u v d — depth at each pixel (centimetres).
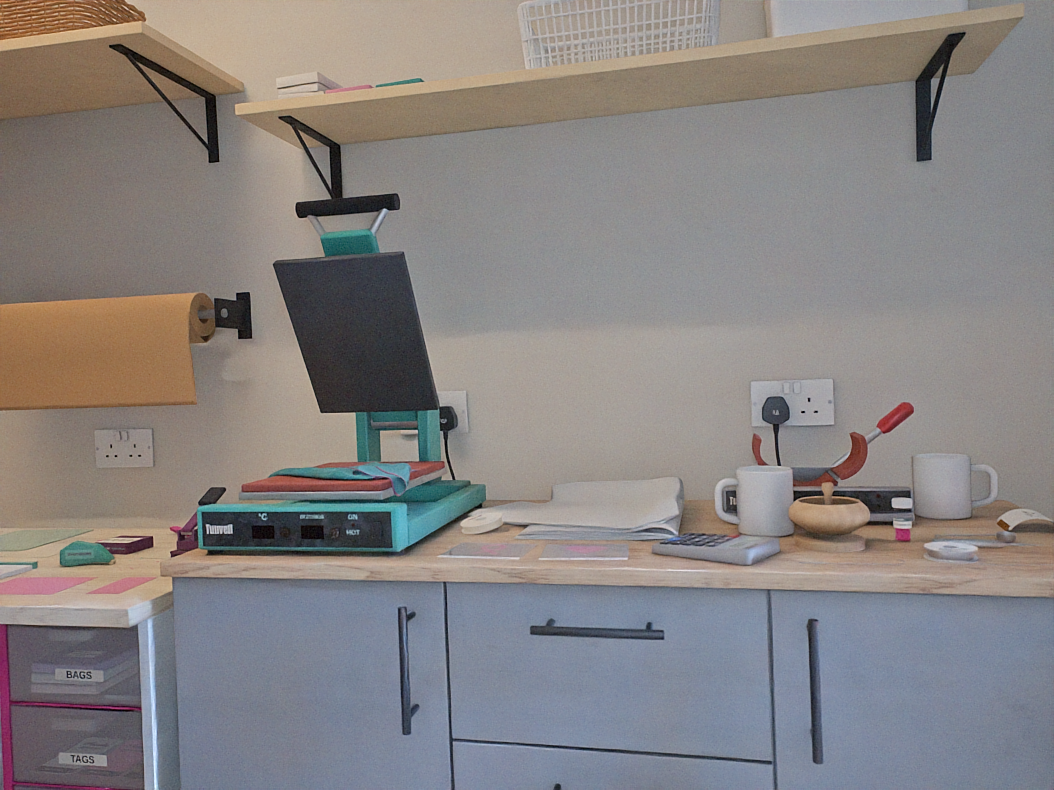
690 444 159.7
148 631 123.7
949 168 147.7
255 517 122.3
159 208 184.0
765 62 135.7
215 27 179.2
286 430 179.1
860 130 150.7
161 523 187.0
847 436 153.2
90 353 173.8
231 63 178.7
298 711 118.6
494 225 166.9
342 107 149.6
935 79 147.7
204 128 180.8
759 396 155.6
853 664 101.2
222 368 182.0
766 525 121.7
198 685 122.1
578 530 126.1
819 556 109.2
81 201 188.4
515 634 110.8
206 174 181.1
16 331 177.4
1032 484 146.6
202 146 181.0
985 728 98.2
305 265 138.3
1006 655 97.4
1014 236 145.8
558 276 164.3
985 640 97.8
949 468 130.1
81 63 159.8
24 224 192.1
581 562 110.5
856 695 101.3
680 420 159.9
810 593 102.0
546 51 160.0
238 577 118.9
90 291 188.8
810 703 102.6
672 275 159.2
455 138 168.0
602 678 108.4
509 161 165.7
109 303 173.7
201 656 121.8
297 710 118.6
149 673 123.9
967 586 97.1
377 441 163.8
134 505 188.4
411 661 114.4
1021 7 122.6
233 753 121.2
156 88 161.8
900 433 151.1
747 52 131.4
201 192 181.5
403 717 110.2
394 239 171.8
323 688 117.6
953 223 147.9
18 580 140.4
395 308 139.6
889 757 100.7
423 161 169.8
